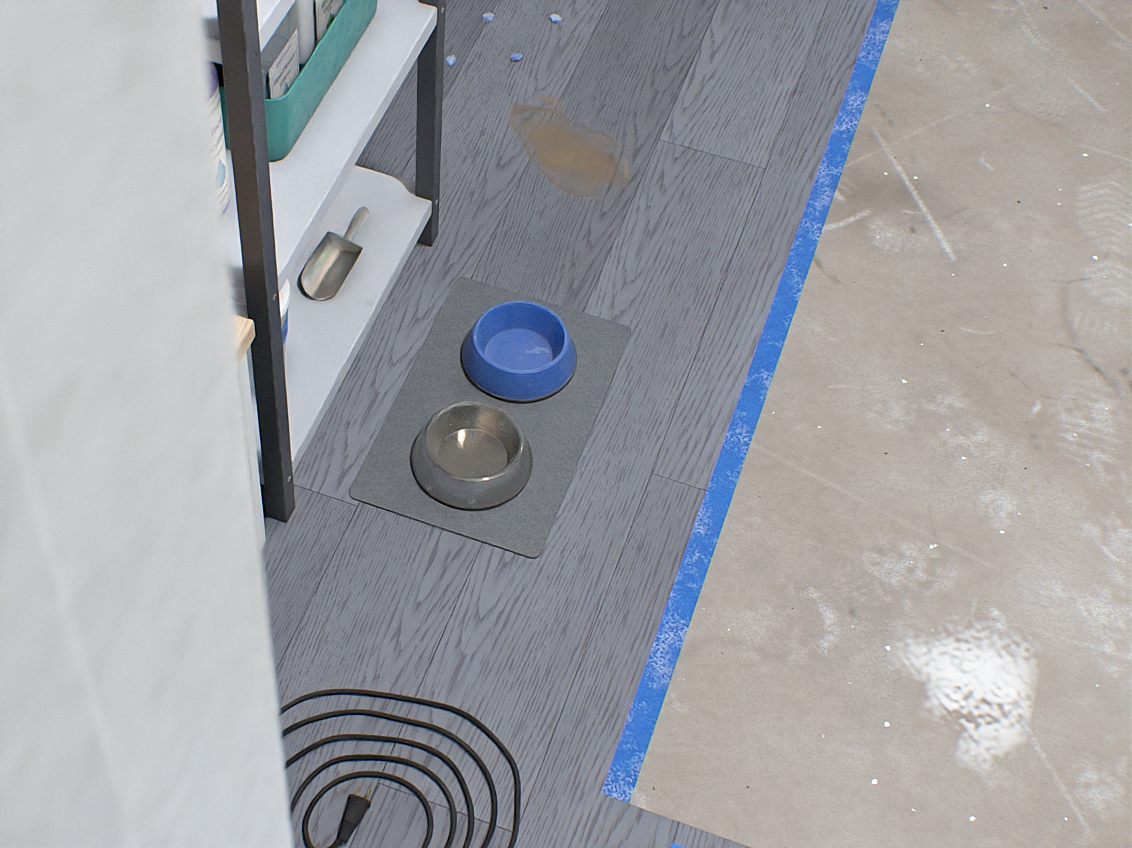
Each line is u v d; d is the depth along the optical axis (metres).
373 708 2.161
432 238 2.626
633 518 2.343
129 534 0.225
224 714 0.295
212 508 0.255
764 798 2.095
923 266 2.632
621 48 2.926
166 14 0.188
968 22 2.982
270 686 0.336
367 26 2.235
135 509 0.224
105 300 0.195
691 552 2.309
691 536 2.325
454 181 2.727
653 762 2.121
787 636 2.233
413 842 2.054
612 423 2.440
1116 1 3.023
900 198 2.720
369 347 2.517
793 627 2.241
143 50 0.185
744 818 2.079
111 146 0.185
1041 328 2.560
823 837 2.066
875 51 2.931
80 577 0.213
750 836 2.065
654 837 2.063
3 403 0.153
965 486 2.383
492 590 2.269
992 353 2.529
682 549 2.313
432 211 2.578
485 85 2.864
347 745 2.129
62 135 0.173
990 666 2.210
